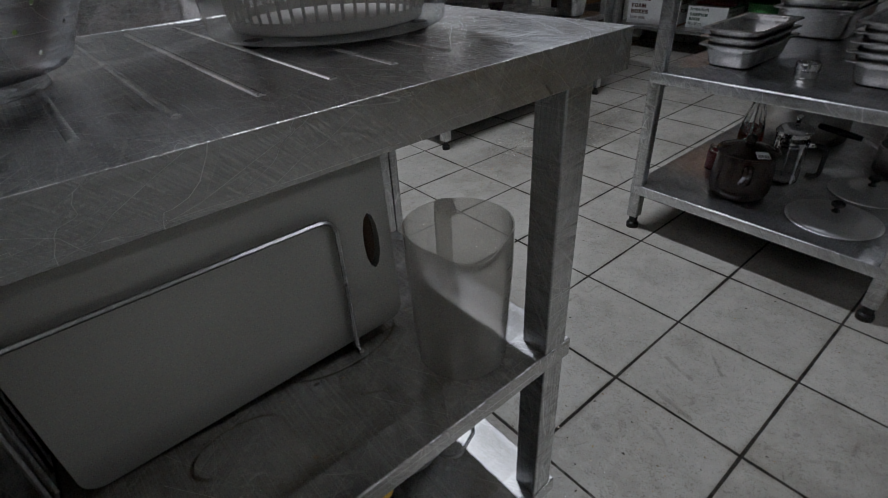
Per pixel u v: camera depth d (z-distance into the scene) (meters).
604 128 2.705
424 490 0.836
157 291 0.470
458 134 2.738
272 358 0.602
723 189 1.619
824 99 1.268
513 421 1.169
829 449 1.070
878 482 1.005
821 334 1.353
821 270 1.584
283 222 0.541
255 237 0.526
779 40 1.542
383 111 0.335
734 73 1.500
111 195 0.251
